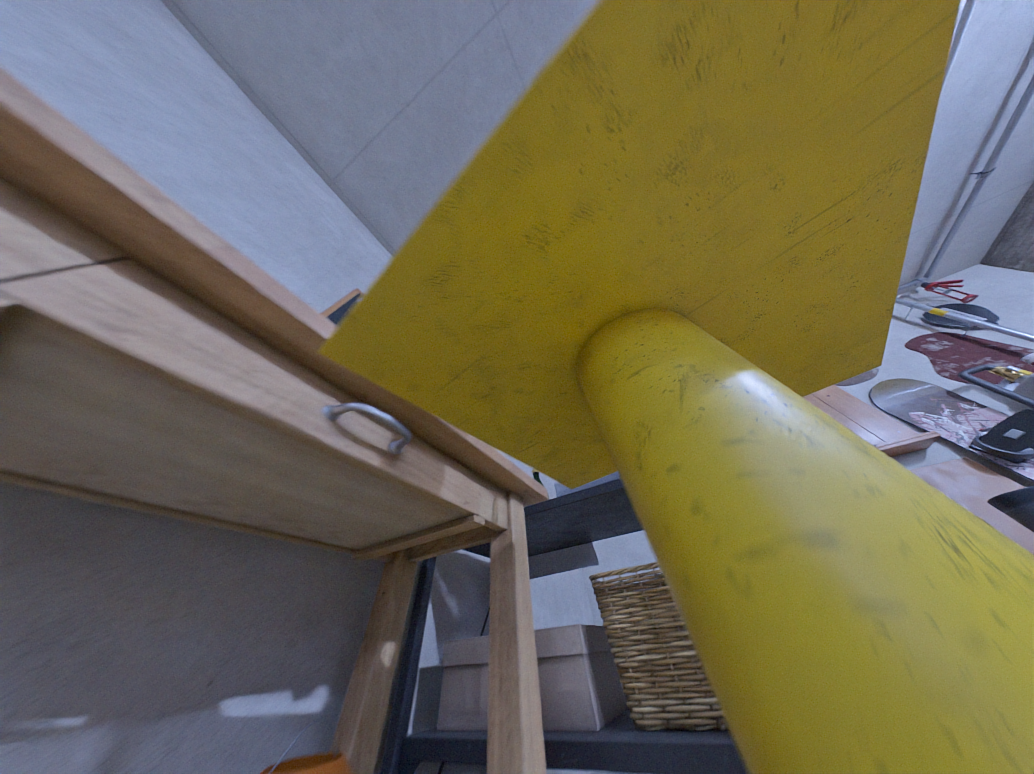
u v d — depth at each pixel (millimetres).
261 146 989
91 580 341
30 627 299
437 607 739
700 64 134
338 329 223
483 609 879
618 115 144
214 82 934
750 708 85
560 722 447
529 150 152
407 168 1236
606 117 145
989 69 1138
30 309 165
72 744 290
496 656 379
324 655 496
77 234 196
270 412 249
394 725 510
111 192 188
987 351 1452
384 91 1066
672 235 189
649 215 179
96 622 331
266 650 439
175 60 833
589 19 122
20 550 313
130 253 214
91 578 341
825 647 74
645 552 1654
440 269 195
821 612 78
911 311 1789
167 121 717
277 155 1044
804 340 266
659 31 125
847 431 117
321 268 964
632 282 212
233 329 255
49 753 279
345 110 1095
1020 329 1454
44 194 186
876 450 109
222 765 359
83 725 299
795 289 226
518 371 270
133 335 195
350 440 307
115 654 332
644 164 160
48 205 190
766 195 176
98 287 191
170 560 399
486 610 888
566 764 380
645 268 204
